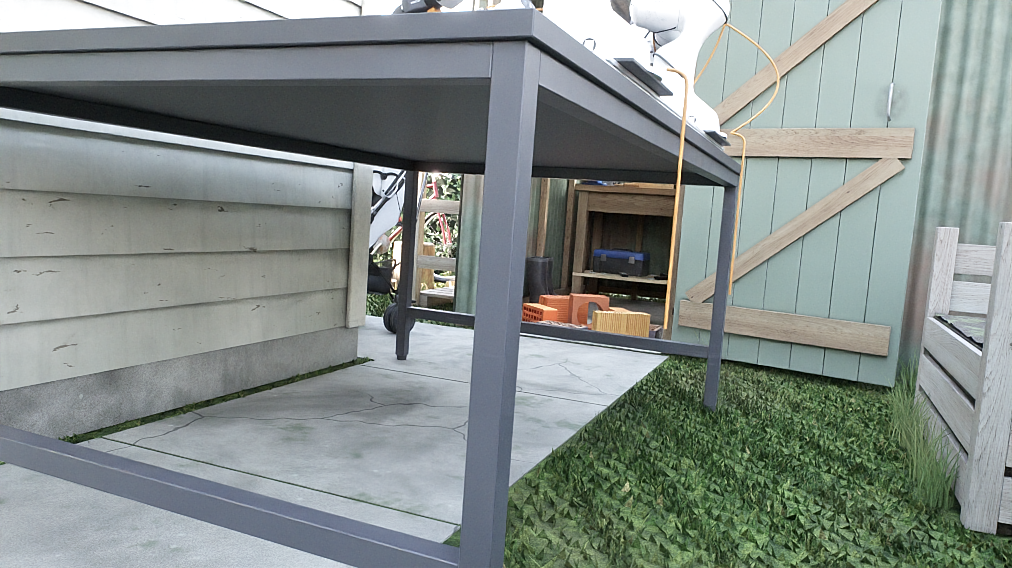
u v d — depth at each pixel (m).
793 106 3.184
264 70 0.917
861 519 1.637
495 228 0.806
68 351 1.811
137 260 1.975
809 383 3.167
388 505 1.554
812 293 3.170
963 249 2.466
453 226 7.030
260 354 2.449
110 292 1.902
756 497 1.711
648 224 5.997
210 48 0.951
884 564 1.450
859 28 3.028
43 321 1.752
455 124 1.596
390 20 0.831
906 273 2.968
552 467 1.821
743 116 3.304
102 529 1.355
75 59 1.048
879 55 2.991
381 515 1.501
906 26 2.934
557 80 0.870
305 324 2.650
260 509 0.964
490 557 0.833
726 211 2.483
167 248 2.050
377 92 1.221
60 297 1.776
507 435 0.841
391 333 3.651
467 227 3.983
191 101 1.523
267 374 2.491
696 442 2.178
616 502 1.670
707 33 1.945
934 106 3.133
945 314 2.460
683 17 1.930
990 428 1.618
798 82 3.168
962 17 3.078
